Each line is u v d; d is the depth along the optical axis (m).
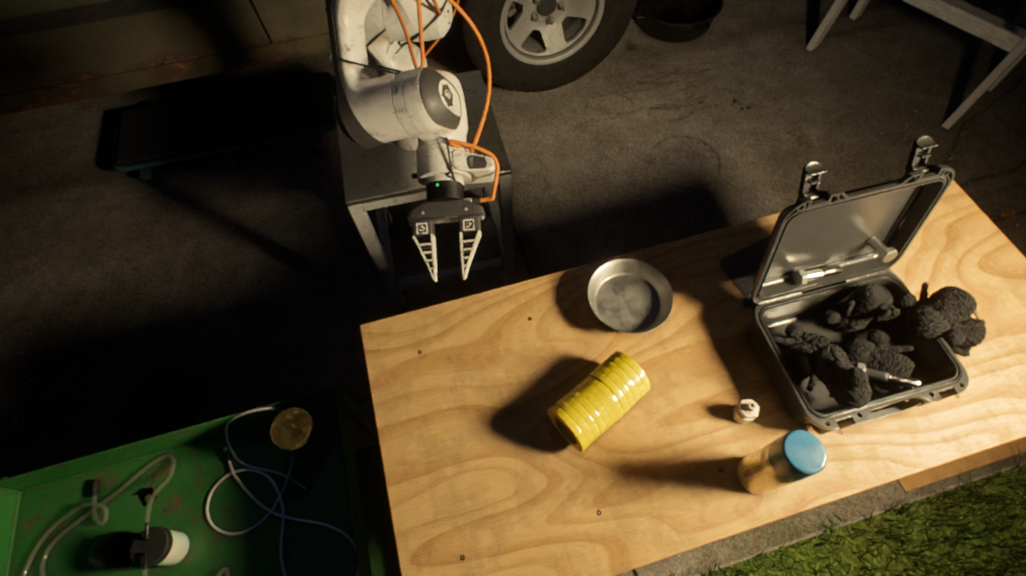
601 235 1.997
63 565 0.964
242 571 0.952
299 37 1.798
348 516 0.992
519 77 2.191
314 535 0.978
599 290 0.982
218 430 1.055
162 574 0.953
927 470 1.561
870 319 0.885
